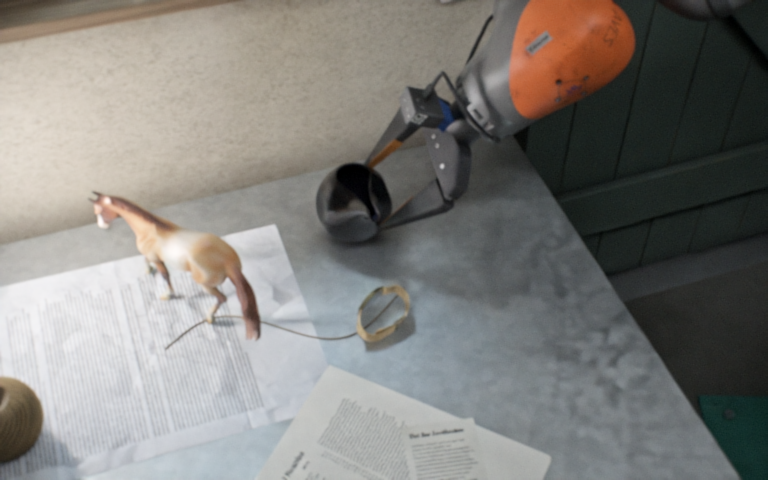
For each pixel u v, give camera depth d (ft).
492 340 4.373
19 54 4.134
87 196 4.725
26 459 3.968
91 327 4.369
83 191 4.698
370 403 4.155
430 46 4.821
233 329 4.378
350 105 4.895
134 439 4.030
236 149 4.836
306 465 3.968
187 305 4.455
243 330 4.375
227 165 4.884
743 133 7.617
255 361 4.275
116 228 4.732
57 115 4.381
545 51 3.938
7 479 3.914
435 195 4.347
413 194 4.916
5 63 4.140
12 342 4.313
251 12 4.362
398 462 3.987
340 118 4.928
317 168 5.097
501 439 4.063
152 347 4.310
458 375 4.254
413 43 4.774
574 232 4.782
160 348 4.307
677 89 7.037
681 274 8.330
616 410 4.165
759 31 6.828
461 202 4.890
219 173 4.900
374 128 5.048
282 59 4.579
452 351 4.331
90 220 4.826
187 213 4.802
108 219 4.219
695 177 7.666
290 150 4.956
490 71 4.102
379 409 4.138
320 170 5.008
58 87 4.292
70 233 4.706
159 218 4.189
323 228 4.762
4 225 4.678
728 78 7.143
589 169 7.289
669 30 6.627
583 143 7.078
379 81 4.857
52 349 4.294
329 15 4.508
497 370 4.275
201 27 4.328
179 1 4.096
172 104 4.540
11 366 4.237
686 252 8.429
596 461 4.014
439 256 4.668
